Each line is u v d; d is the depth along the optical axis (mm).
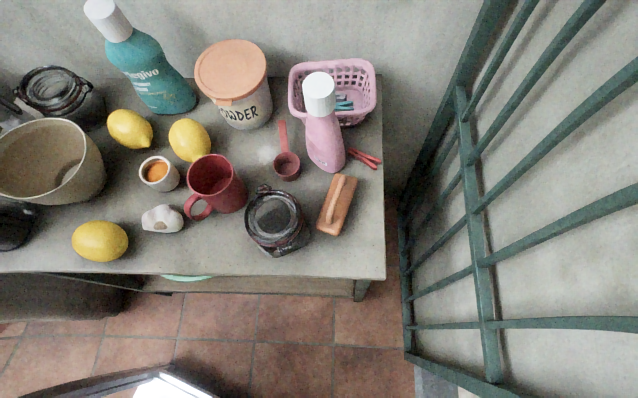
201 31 683
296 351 1277
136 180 708
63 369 1325
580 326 320
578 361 386
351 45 699
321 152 613
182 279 1036
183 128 657
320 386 1231
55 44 744
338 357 1258
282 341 1294
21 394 1312
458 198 782
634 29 334
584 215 313
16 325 1398
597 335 358
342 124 711
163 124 751
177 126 660
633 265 318
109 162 728
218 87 619
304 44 701
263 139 719
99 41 724
